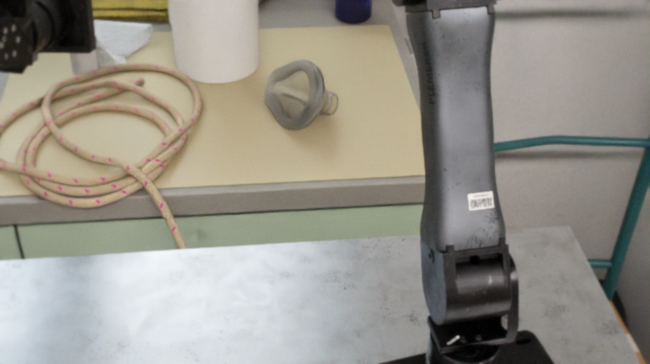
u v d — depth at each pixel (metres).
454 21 0.691
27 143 1.031
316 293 0.902
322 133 1.078
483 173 0.720
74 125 1.077
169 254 0.942
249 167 1.021
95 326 0.860
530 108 1.710
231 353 0.838
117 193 0.966
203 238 1.050
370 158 1.040
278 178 1.006
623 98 1.721
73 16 1.004
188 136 1.065
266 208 1.007
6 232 1.011
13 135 1.057
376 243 0.964
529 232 0.985
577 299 0.905
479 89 0.708
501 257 0.732
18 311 0.873
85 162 1.020
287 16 1.313
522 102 1.699
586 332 0.870
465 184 0.718
